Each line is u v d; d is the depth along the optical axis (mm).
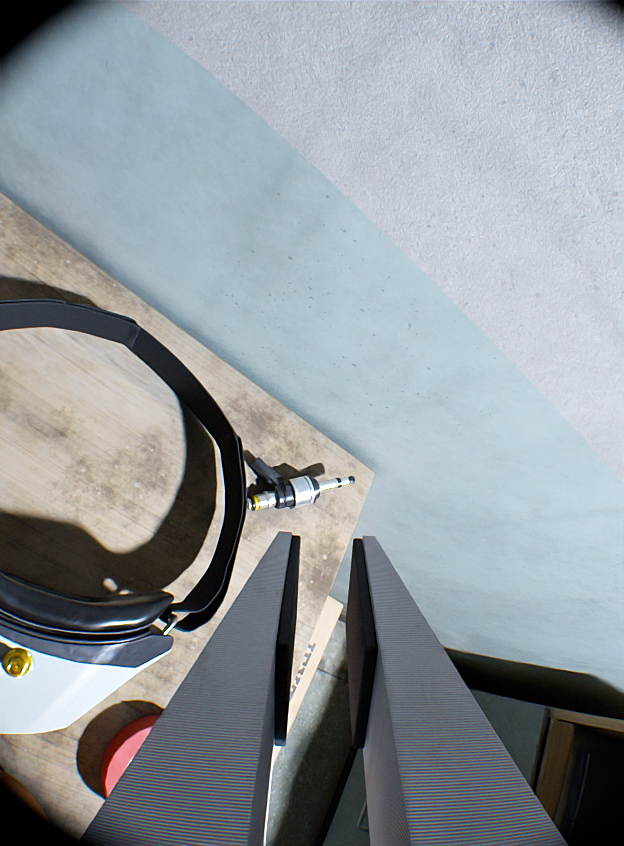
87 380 249
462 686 56
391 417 293
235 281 243
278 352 282
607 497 273
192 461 272
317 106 151
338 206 182
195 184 199
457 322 208
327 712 1037
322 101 149
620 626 449
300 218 194
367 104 144
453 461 308
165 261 251
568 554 357
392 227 181
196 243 230
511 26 110
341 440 345
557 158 135
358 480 342
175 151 187
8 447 216
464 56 122
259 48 140
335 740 1027
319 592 298
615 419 218
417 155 153
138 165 200
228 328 281
